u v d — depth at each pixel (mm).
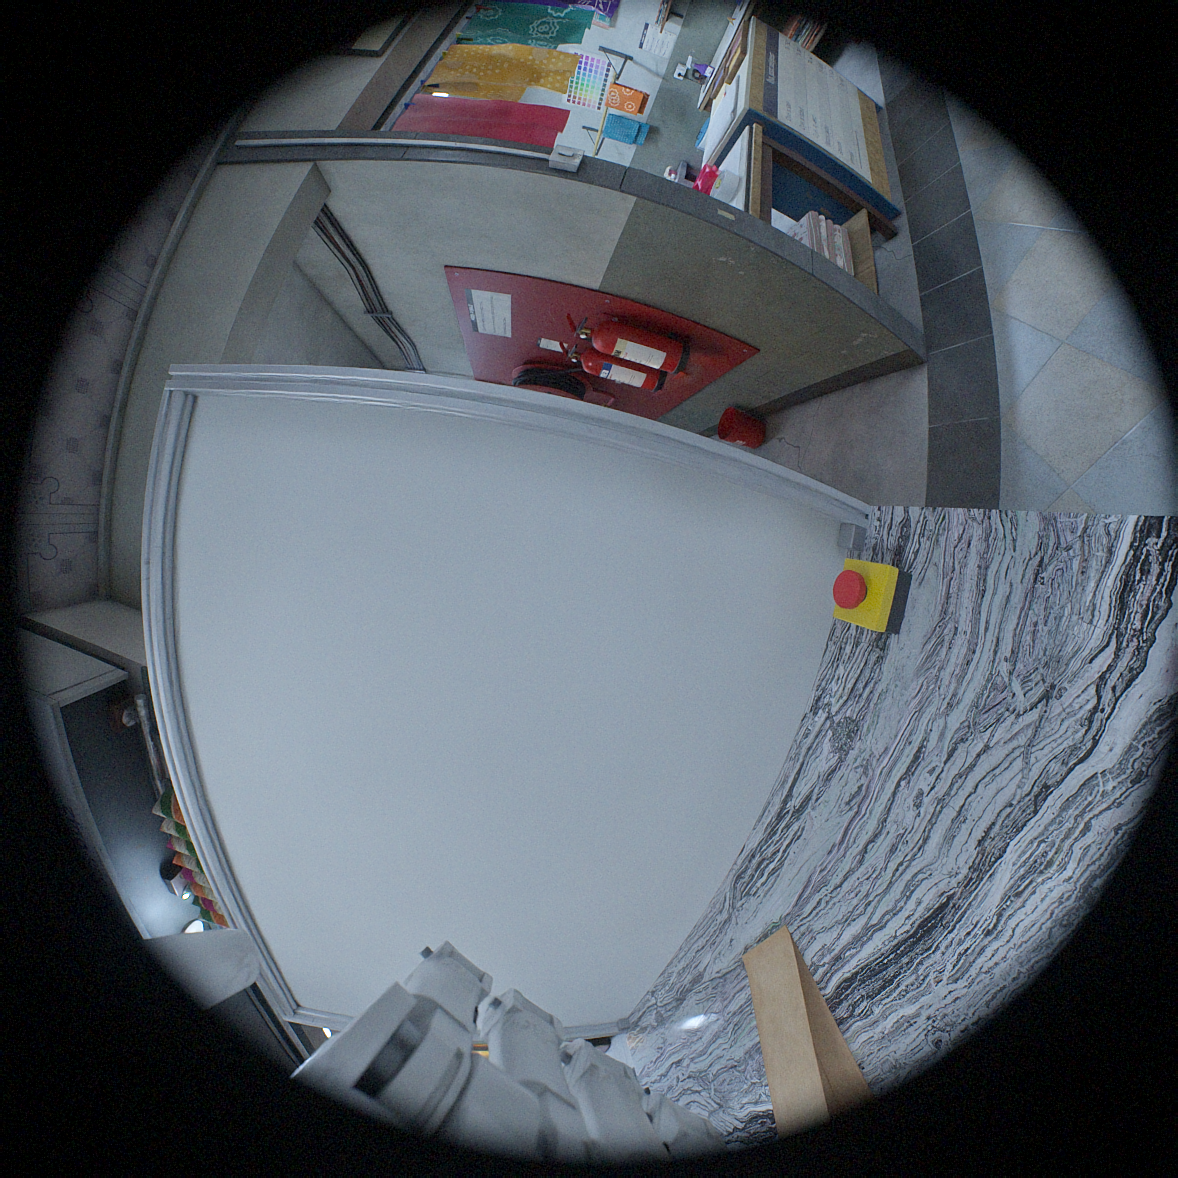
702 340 1399
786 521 414
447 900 394
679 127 2097
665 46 1296
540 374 1925
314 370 263
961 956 136
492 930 418
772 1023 238
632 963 496
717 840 467
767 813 462
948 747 240
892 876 237
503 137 647
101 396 387
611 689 396
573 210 761
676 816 441
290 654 318
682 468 380
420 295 1278
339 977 376
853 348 1079
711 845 466
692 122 2005
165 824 334
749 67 658
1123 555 117
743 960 360
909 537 342
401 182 607
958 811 203
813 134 749
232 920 294
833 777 373
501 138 648
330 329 1370
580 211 763
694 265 934
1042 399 530
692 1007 395
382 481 322
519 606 365
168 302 440
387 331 1606
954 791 216
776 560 417
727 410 2105
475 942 416
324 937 360
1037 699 167
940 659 277
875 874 257
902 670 323
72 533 383
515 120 647
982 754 202
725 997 348
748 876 442
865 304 841
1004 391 645
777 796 456
